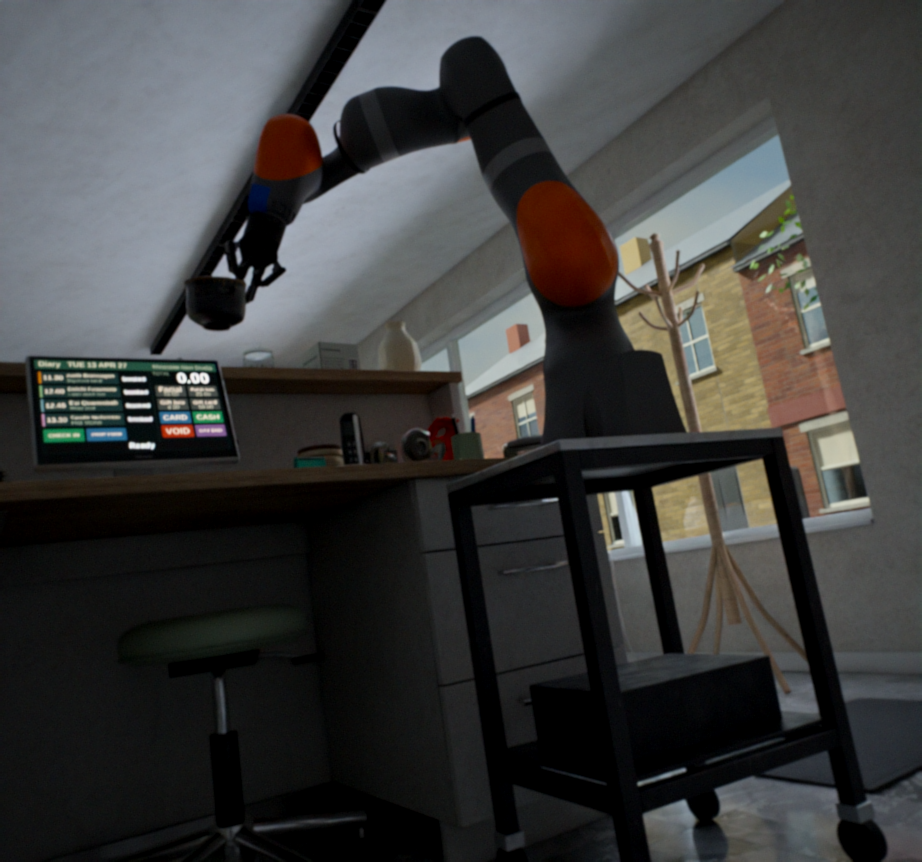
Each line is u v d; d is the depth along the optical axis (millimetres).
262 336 5681
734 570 2858
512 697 1474
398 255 4647
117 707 1668
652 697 1153
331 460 1795
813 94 2835
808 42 2847
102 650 1679
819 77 2814
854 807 1188
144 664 1345
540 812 1520
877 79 2637
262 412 1990
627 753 1036
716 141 3273
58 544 1655
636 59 3140
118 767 1643
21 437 1696
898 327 2598
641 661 1423
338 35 2709
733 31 3055
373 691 1649
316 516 1888
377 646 1628
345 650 1768
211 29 2647
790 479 1294
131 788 1646
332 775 1849
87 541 1685
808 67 2849
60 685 1624
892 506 2629
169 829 1655
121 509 1337
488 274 4608
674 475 1505
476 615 1362
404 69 2995
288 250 4372
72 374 1484
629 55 3108
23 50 2618
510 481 1231
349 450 1754
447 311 5006
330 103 3134
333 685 1831
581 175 3900
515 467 1215
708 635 3298
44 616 1639
